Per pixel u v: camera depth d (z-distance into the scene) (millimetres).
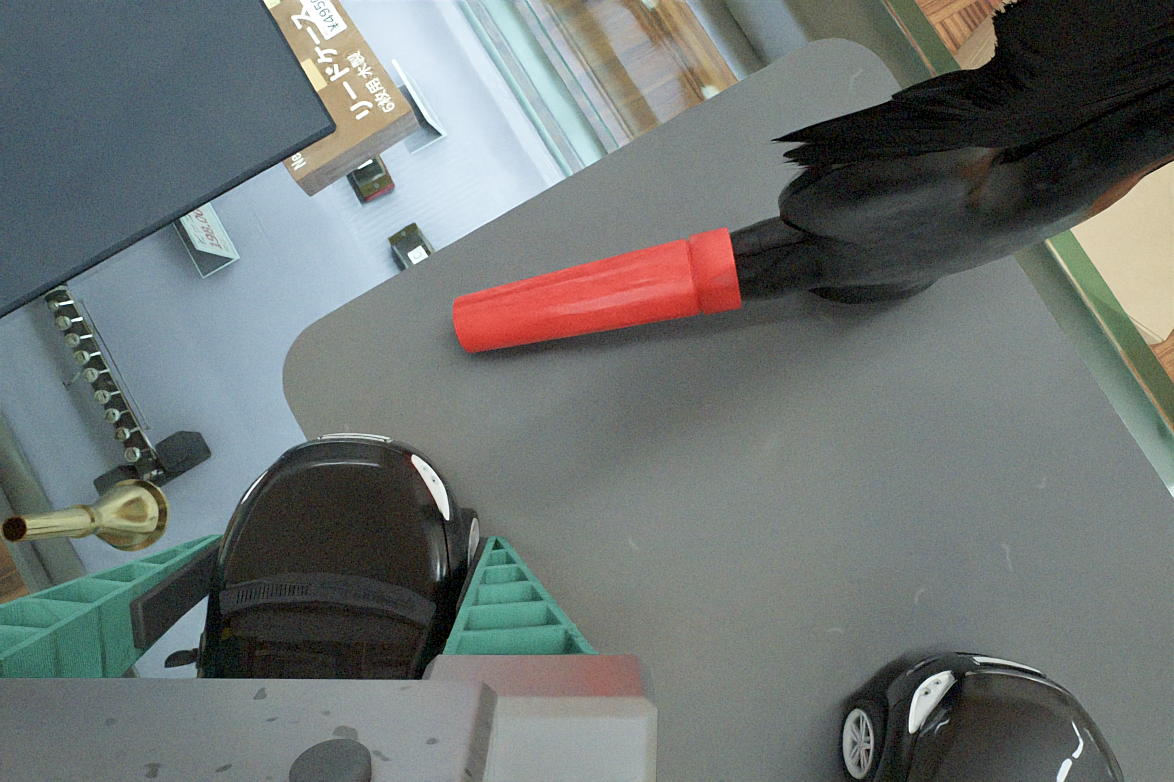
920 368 153
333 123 158
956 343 154
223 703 61
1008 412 153
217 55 158
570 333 139
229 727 58
